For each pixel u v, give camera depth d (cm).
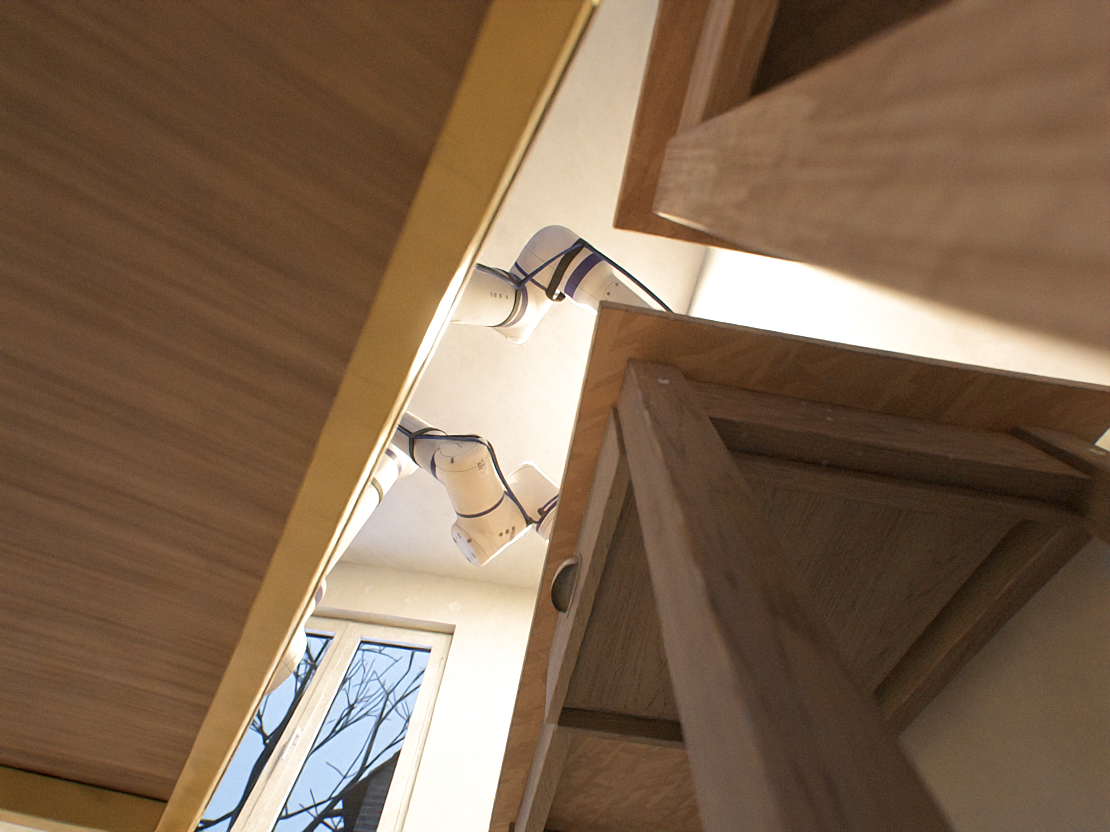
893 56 11.6
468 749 212.6
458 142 21.9
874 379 48.9
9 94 25.0
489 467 80.9
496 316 88.2
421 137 25.1
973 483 44.1
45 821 56.0
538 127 24.7
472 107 21.2
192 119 25.1
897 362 48.0
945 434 47.3
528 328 102.5
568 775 89.5
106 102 25.0
